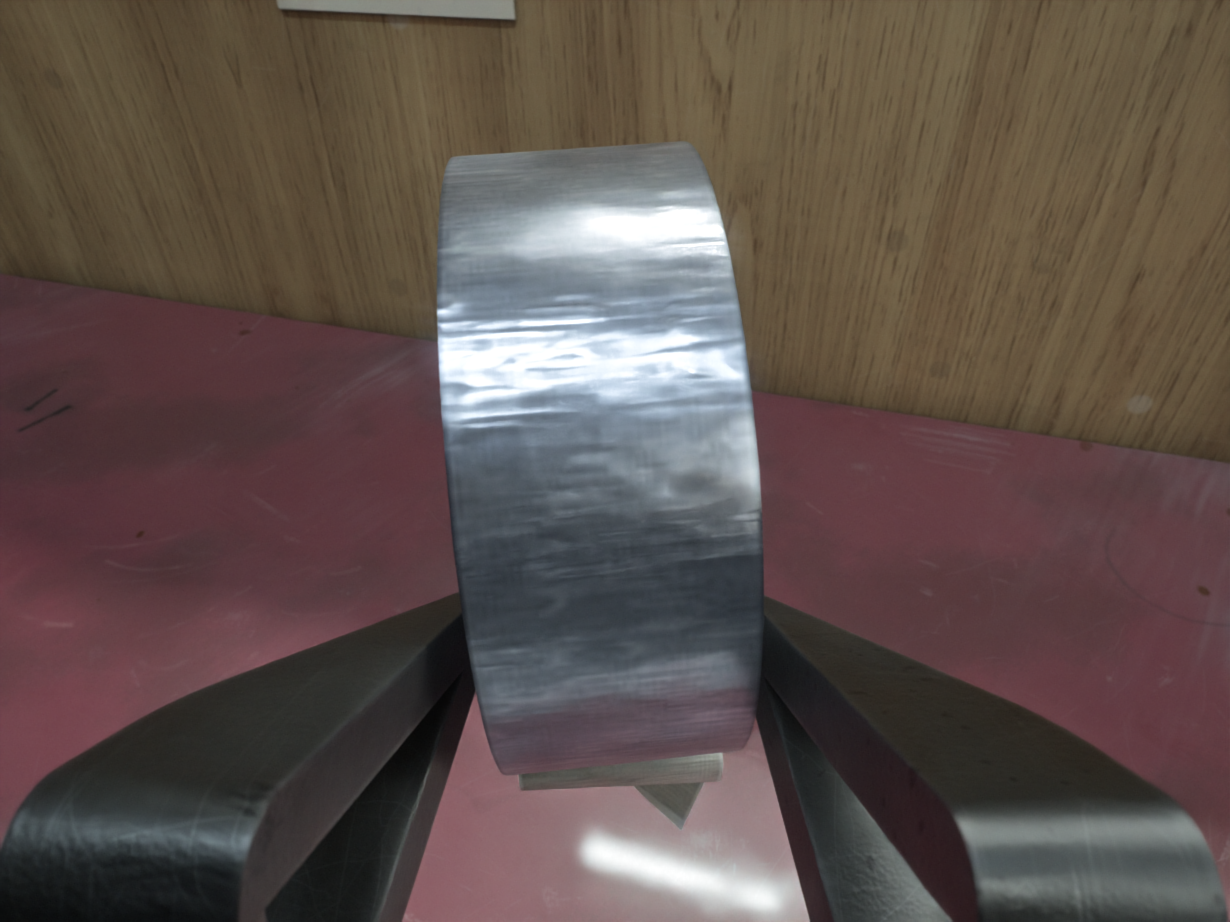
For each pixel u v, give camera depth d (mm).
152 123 583
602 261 110
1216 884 66
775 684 120
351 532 482
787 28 442
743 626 109
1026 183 459
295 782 73
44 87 588
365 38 505
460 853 343
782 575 457
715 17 447
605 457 103
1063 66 420
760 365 576
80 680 407
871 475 519
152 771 72
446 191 119
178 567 462
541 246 111
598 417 103
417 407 572
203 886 65
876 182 479
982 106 441
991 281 497
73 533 482
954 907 69
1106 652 419
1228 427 516
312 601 444
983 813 69
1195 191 440
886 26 429
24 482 515
